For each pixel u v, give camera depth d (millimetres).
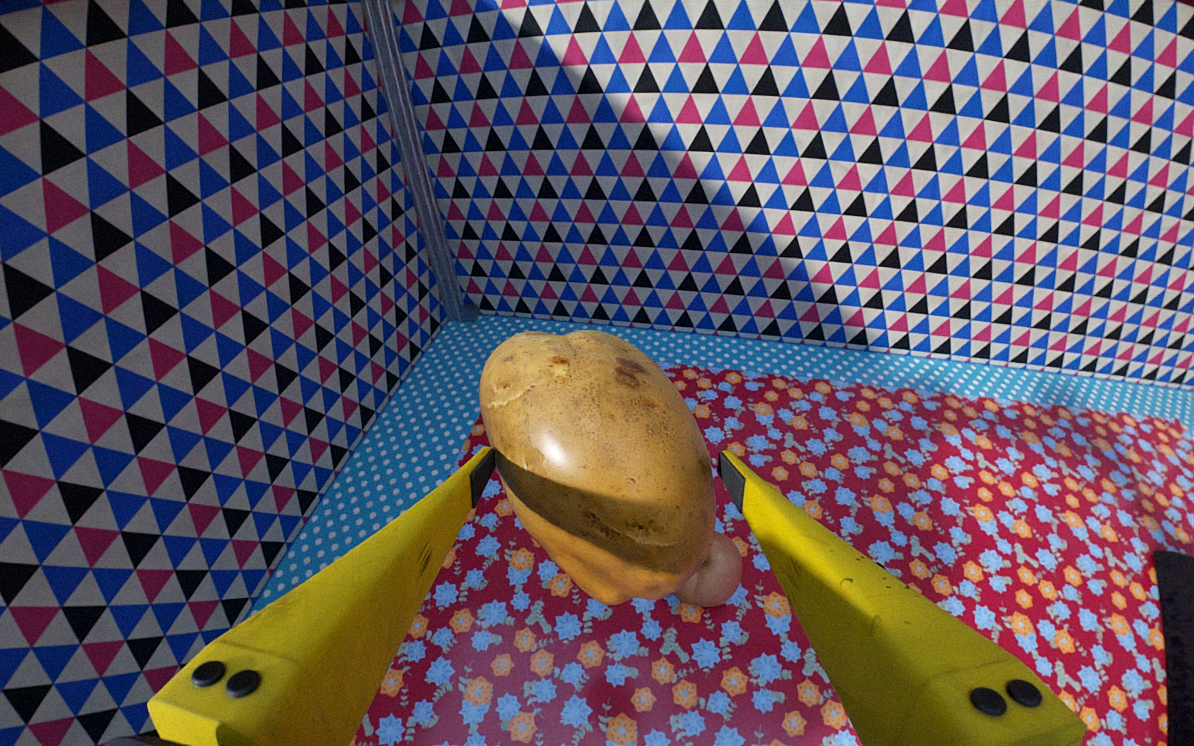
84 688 250
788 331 724
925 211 538
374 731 351
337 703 57
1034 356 623
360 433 628
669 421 145
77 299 259
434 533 101
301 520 519
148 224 307
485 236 740
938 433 566
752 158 558
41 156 215
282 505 488
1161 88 335
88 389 272
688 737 341
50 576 238
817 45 450
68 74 218
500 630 425
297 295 488
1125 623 331
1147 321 517
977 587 402
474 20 515
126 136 274
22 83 190
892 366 678
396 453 612
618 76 529
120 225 284
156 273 321
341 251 551
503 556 488
